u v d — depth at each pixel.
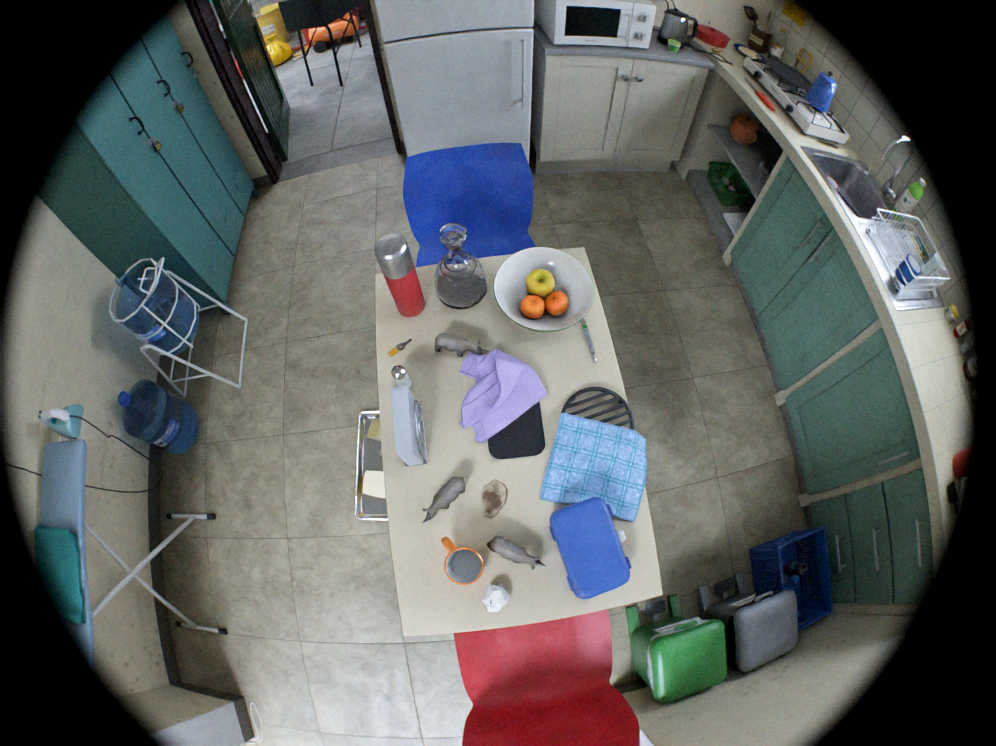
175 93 1.297
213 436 1.823
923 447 0.818
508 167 1.359
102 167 0.957
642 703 1.146
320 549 1.636
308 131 2.618
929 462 0.785
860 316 1.118
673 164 2.355
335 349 1.958
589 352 1.100
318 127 2.625
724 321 1.944
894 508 0.957
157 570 1.528
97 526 1.198
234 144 2.023
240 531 1.660
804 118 1.201
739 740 0.669
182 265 1.609
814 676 0.810
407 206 1.417
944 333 0.914
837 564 1.257
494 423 1.031
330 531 1.663
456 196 1.441
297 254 2.178
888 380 1.010
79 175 0.924
